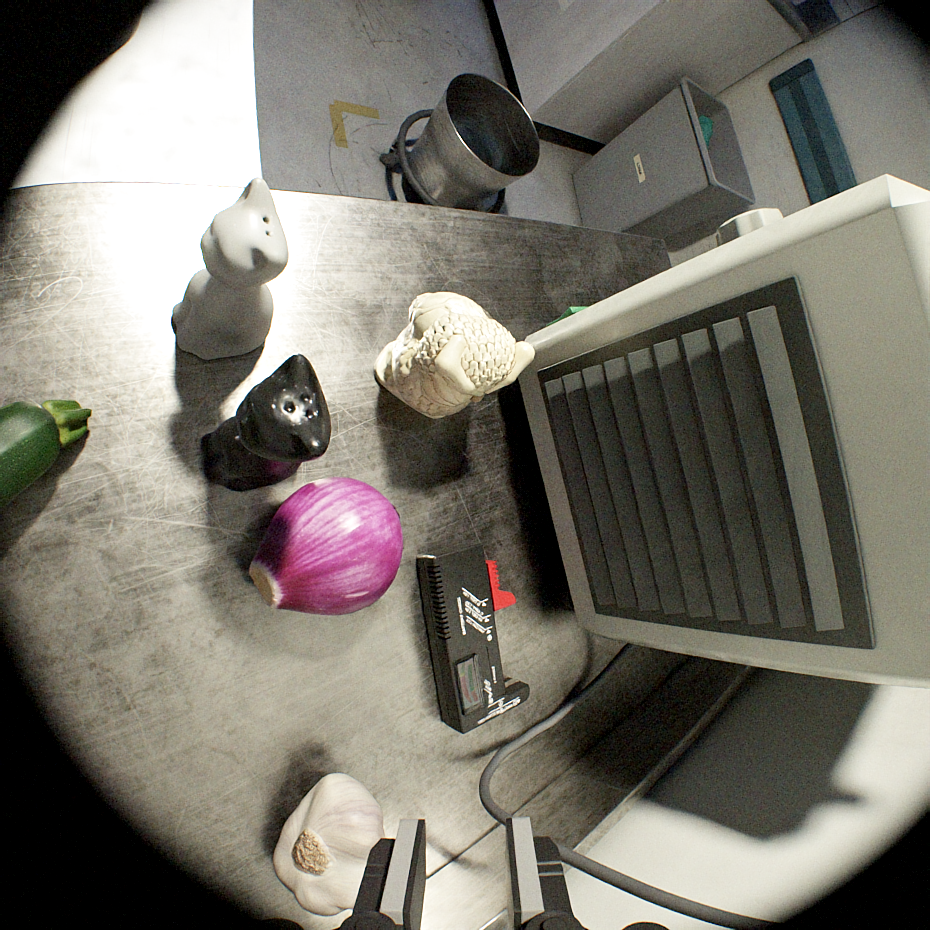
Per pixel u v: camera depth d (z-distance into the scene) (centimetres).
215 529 23.8
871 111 134.2
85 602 19.6
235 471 20.8
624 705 40.0
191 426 23.8
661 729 36.9
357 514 23.0
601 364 28.5
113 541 20.8
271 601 21.6
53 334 20.3
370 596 23.6
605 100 161.2
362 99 133.4
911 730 30.0
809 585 21.1
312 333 28.7
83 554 19.9
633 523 28.5
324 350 29.0
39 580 18.5
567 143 191.5
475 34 168.7
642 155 162.1
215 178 37.6
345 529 22.4
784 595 22.2
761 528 22.5
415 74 147.4
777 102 153.5
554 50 148.3
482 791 26.8
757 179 166.0
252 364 26.2
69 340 20.7
